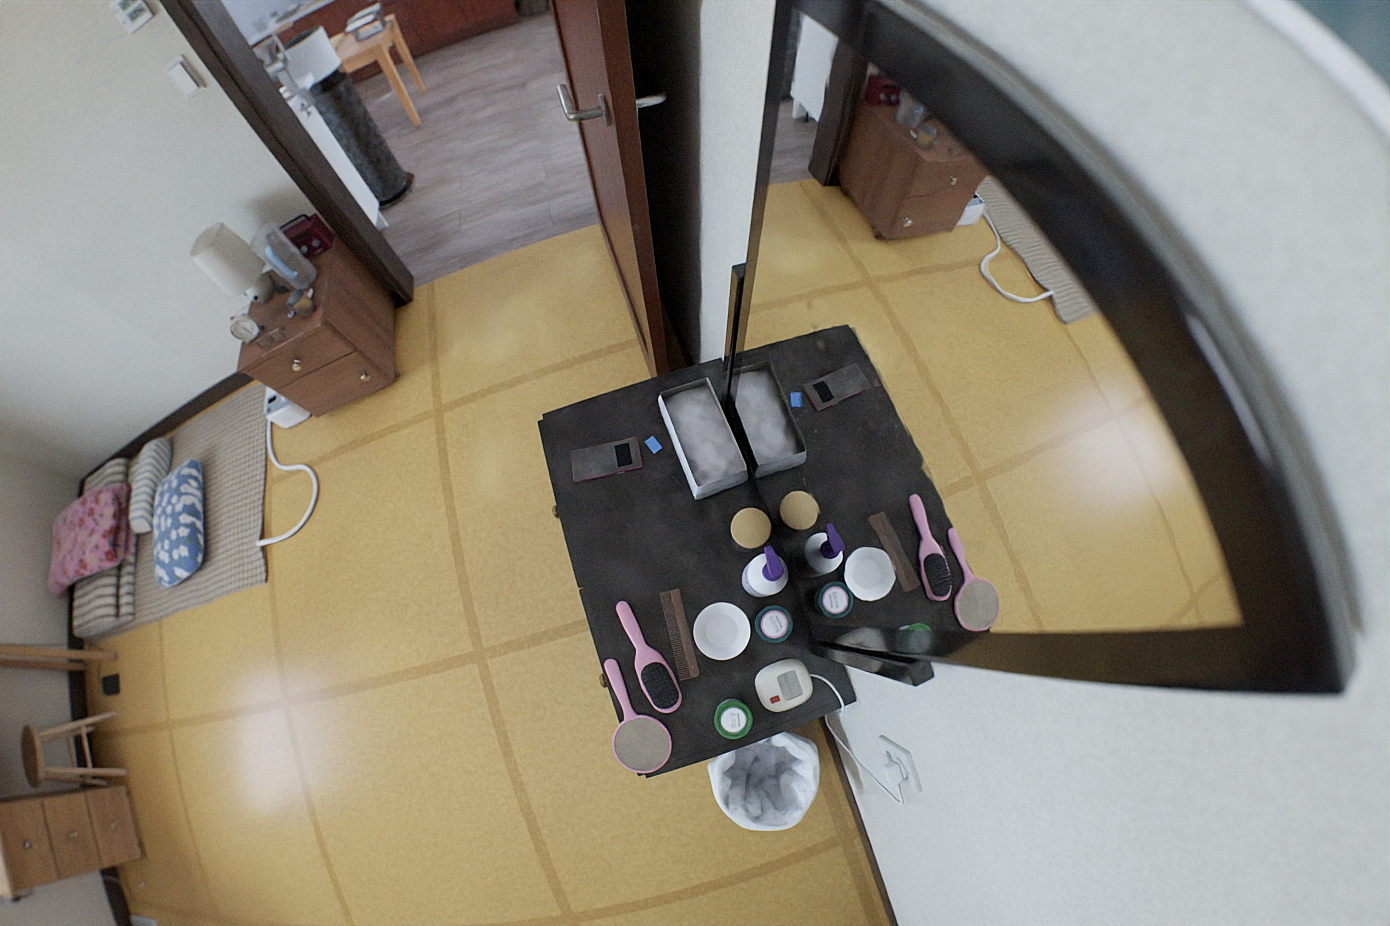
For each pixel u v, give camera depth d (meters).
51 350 0.786
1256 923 0.077
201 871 0.892
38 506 1.036
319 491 1.424
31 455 0.993
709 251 0.826
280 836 1.005
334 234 1.222
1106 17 0.095
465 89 2.318
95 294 0.796
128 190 0.650
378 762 1.133
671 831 1.099
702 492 0.875
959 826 0.458
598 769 1.158
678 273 1.196
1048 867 0.278
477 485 1.430
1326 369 0.073
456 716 1.196
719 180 0.628
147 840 0.884
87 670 1.106
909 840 0.670
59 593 1.028
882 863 0.916
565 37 0.848
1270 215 0.076
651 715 0.786
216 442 1.492
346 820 1.056
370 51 1.621
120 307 0.906
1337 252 0.057
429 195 1.926
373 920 0.939
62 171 0.448
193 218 0.871
